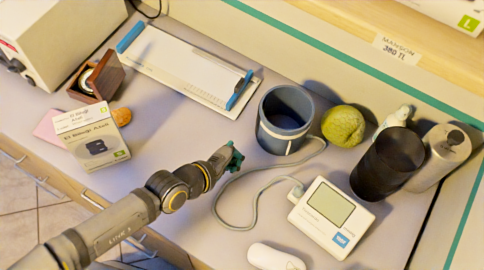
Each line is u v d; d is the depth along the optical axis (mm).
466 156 845
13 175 1850
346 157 1038
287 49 1041
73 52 1046
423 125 994
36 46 926
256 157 1022
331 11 536
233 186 985
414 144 869
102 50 1136
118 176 979
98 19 1067
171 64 1114
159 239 1186
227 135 1044
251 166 1011
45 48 954
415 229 966
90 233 637
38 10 900
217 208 959
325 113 1034
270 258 879
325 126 1003
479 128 905
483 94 511
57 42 978
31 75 1006
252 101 1093
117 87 1043
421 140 844
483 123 887
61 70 1039
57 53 997
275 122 1069
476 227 728
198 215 949
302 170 1015
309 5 548
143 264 1715
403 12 537
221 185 985
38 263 588
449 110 910
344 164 1029
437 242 869
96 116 817
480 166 868
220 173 827
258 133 1004
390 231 960
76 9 979
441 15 526
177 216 945
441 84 865
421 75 874
